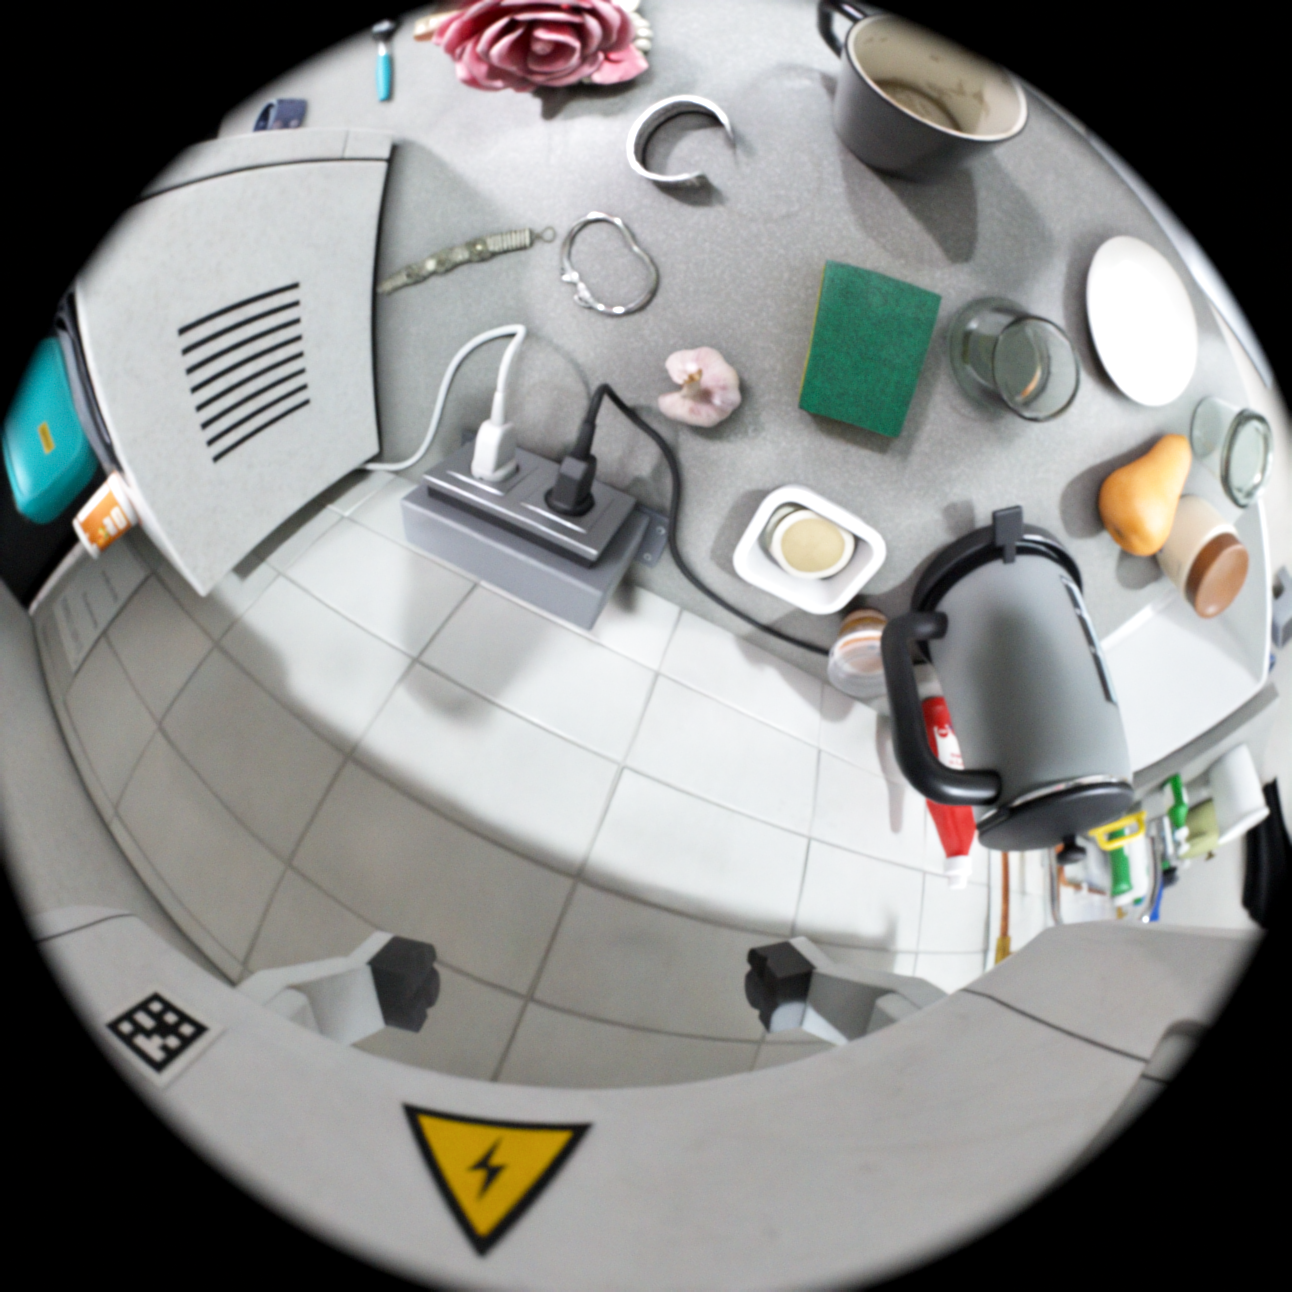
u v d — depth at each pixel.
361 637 0.288
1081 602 0.168
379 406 0.313
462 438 0.320
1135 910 0.509
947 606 0.252
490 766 0.276
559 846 0.262
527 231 0.163
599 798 0.292
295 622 0.268
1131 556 0.163
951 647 0.241
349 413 0.272
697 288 0.183
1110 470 0.137
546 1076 0.157
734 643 0.432
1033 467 0.177
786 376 0.214
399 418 0.322
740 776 0.344
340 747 0.237
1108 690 0.127
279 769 0.206
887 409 0.180
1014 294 0.101
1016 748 0.158
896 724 0.206
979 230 0.081
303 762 0.218
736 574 0.361
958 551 0.242
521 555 0.264
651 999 0.214
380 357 0.265
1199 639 0.241
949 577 0.257
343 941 0.165
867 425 0.193
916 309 0.128
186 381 0.093
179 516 0.140
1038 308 0.097
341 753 0.236
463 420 0.310
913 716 0.200
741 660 0.422
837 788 0.372
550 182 0.132
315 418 0.235
